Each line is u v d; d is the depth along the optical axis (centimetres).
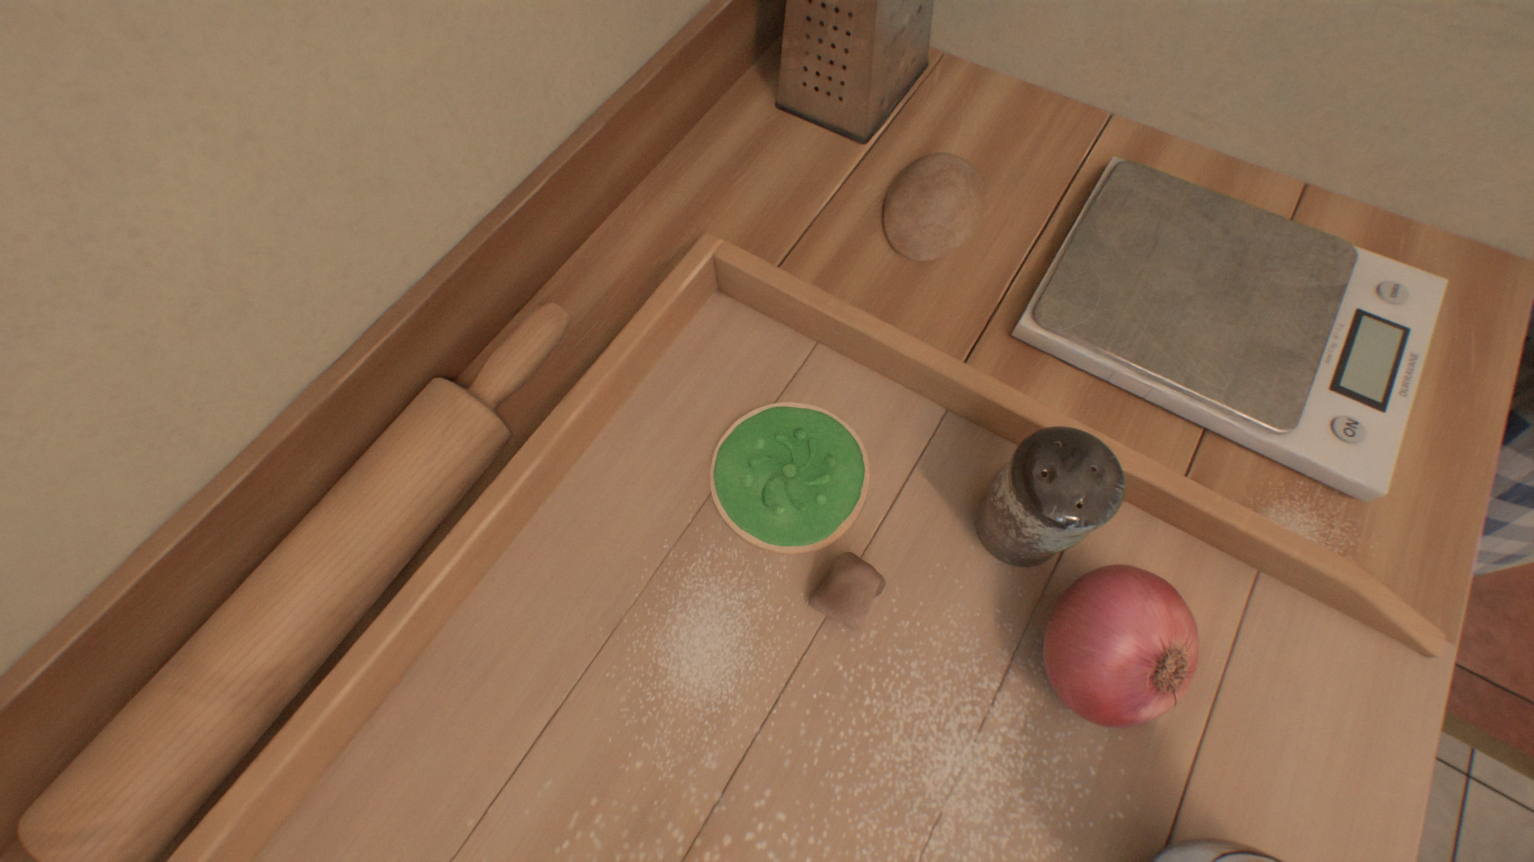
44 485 28.5
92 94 23.9
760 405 41.1
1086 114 53.5
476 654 35.2
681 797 32.1
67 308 26.2
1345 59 43.3
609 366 38.2
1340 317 42.4
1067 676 29.9
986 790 31.8
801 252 48.4
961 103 54.5
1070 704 30.5
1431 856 98.1
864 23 45.2
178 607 34.8
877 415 40.6
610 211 50.0
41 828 29.1
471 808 32.1
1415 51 41.3
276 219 31.1
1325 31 42.8
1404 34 41.0
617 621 35.8
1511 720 105.4
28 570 29.6
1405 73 42.3
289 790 31.0
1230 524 34.1
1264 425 38.9
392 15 31.2
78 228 25.3
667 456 39.8
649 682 34.4
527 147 42.1
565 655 35.1
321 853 31.5
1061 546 31.7
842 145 52.8
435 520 37.7
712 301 44.5
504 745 33.3
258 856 31.6
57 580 30.8
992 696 33.6
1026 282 46.6
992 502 33.1
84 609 31.6
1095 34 50.1
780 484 37.9
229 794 29.3
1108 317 42.4
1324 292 42.7
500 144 40.2
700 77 51.5
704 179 51.7
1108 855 30.6
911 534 37.3
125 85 24.5
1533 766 102.5
